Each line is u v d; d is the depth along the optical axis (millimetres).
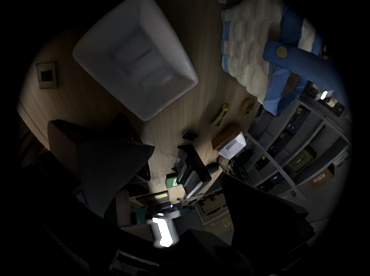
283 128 923
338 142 366
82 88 90
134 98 103
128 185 207
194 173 217
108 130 107
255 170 1953
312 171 622
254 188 59
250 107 232
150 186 362
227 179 92
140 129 177
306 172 764
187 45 109
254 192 57
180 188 513
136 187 250
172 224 1058
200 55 124
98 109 120
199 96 176
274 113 89
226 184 89
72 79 75
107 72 71
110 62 74
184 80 110
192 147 258
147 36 72
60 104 82
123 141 51
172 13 71
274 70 57
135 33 65
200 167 213
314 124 727
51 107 74
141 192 273
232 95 202
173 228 1020
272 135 1478
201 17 82
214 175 585
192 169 216
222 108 215
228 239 1280
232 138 244
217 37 108
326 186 515
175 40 68
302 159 739
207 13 78
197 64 133
